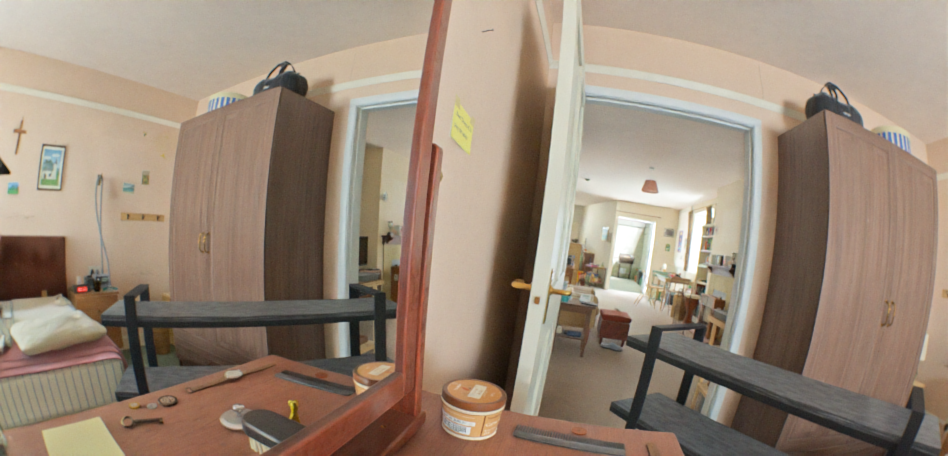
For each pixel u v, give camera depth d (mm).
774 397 696
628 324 4165
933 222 845
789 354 1324
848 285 1097
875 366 1003
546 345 1452
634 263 14754
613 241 9992
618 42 1938
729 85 1767
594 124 3984
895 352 950
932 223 847
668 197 7884
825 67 1351
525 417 573
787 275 1499
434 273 741
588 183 8146
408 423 464
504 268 1487
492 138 1020
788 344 1358
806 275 1302
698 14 1507
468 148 825
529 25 1312
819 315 1147
